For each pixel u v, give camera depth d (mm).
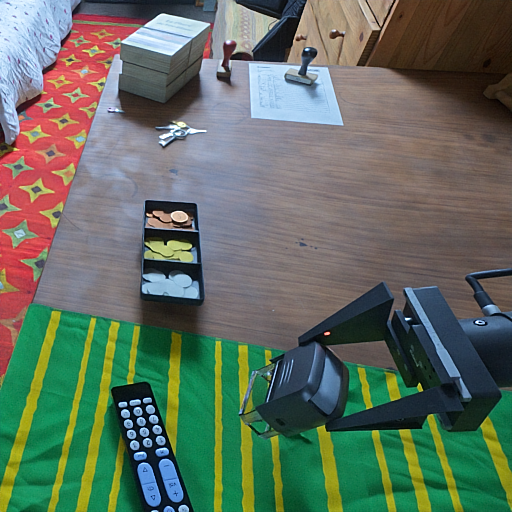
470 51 998
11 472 512
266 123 924
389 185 776
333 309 622
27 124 2318
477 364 349
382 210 739
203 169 842
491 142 830
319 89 992
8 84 2079
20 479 507
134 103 1013
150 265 657
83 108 2378
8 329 1503
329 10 1355
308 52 967
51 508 485
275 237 717
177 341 607
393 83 986
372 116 912
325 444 507
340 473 486
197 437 523
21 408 561
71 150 2140
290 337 599
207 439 520
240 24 2026
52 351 611
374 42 1052
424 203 742
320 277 660
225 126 928
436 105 920
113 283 681
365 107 934
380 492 471
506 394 528
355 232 712
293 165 830
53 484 501
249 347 593
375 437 508
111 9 3235
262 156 854
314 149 856
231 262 691
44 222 1829
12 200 1933
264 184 802
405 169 800
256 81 1035
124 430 515
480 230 695
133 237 741
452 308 609
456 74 991
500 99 900
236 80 1045
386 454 495
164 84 967
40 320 644
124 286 676
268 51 1830
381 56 1051
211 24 2935
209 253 706
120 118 977
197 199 789
